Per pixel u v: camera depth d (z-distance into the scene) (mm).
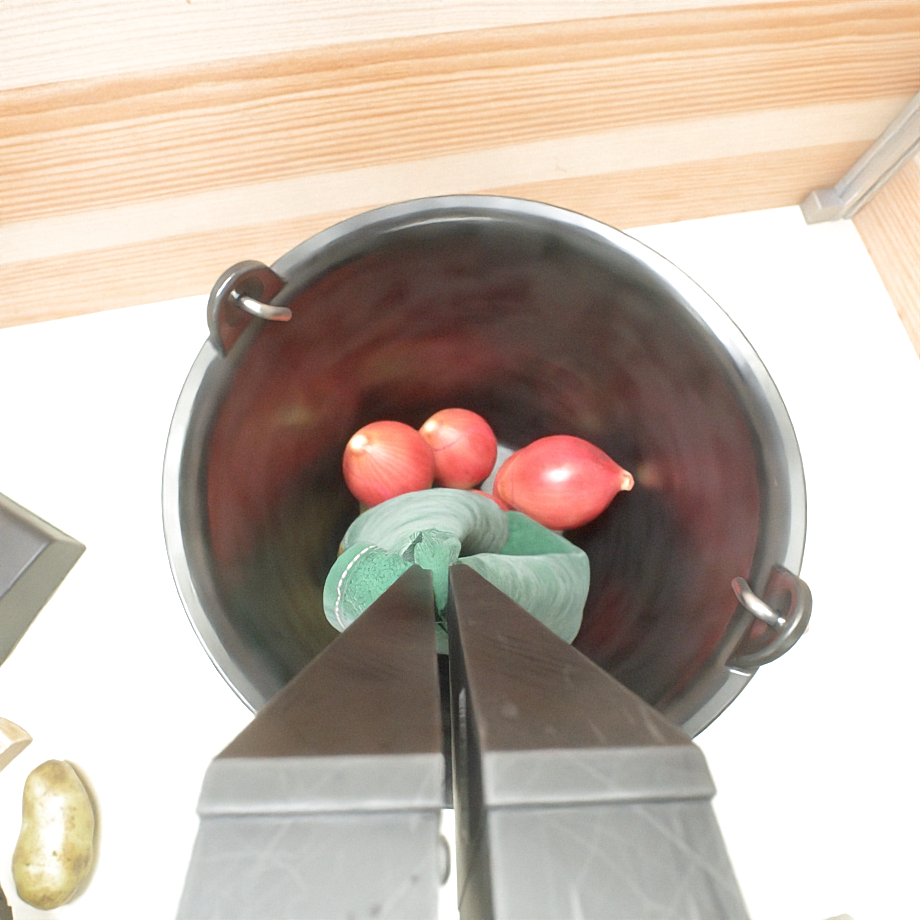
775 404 282
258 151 428
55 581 481
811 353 594
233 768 57
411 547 148
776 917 446
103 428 533
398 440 401
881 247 616
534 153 490
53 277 505
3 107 351
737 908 52
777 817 467
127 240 483
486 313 379
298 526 376
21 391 539
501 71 407
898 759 485
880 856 462
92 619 485
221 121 397
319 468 407
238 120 399
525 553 379
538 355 408
